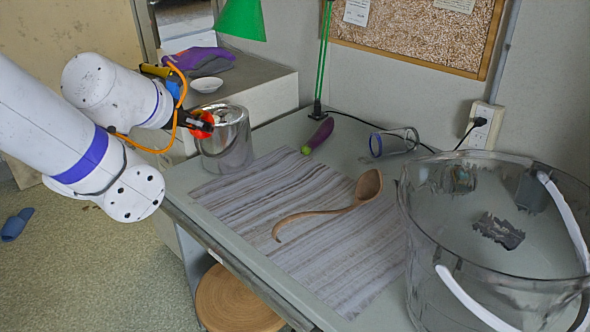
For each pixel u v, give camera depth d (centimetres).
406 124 130.6
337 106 149.9
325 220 97.6
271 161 120.1
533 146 104.5
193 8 626.0
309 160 120.1
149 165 63.5
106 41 235.6
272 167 117.4
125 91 70.1
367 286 80.7
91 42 229.9
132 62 251.5
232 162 112.7
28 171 230.6
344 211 99.4
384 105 134.0
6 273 180.6
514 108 104.1
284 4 148.5
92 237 199.1
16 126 48.2
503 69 100.5
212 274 120.8
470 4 100.0
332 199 104.3
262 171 115.7
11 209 218.7
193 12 602.5
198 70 149.1
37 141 50.5
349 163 118.8
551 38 92.0
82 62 67.1
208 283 117.9
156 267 182.0
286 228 95.4
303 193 106.7
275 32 158.1
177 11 611.7
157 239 197.1
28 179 232.2
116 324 157.7
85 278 177.4
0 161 235.8
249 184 110.5
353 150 124.9
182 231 127.1
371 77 133.2
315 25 141.8
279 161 120.0
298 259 87.1
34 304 166.3
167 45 464.8
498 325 52.5
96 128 57.8
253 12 101.7
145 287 172.6
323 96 153.1
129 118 73.5
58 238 199.0
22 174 228.9
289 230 94.8
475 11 100.3
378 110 136.7
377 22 121.7
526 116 102.8
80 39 225.1
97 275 178.7
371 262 86.0
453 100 115.5
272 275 83.8
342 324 73.9
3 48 201.1
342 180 111.3
